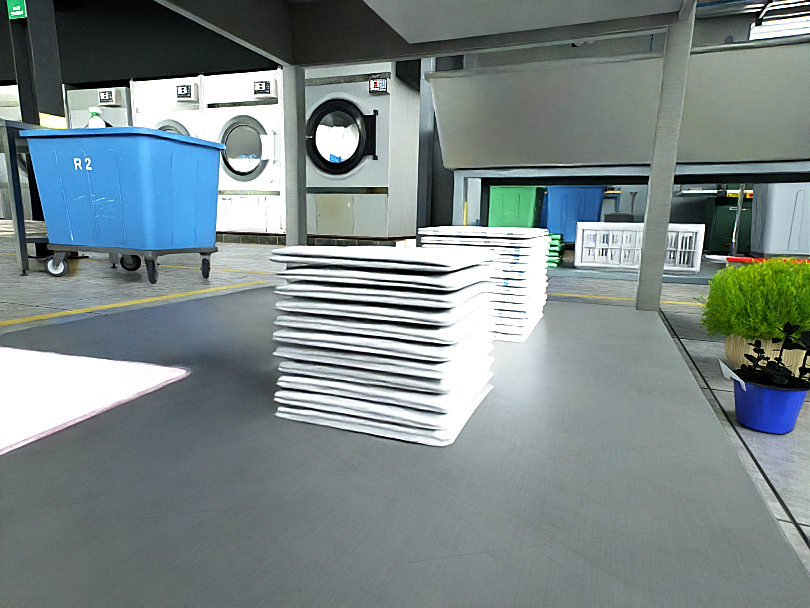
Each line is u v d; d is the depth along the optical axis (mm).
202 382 516
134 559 253
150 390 485
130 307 2126
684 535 283
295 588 235
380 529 279
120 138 2624
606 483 336
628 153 1658
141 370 542
